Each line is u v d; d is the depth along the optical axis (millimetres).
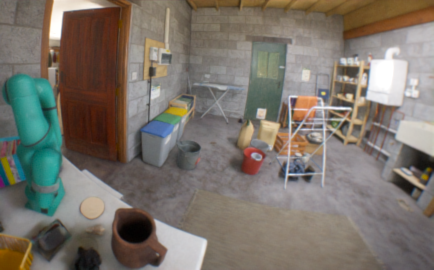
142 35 1797
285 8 2595
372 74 1012
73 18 1626
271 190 1072
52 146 337
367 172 669
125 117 1664
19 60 638
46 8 768
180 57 3236
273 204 885
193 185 1352
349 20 1659
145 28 1847
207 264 494
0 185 305
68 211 338
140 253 182
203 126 2974
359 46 1436
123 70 1609
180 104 2690
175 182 1410
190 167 1622
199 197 1167
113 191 500
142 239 280
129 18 1576
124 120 1650
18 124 252
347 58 1646
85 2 1914
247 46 3207
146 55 1892
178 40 3031
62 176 499
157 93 2323
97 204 397
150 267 198
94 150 1720
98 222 326
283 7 2642
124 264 176
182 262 212
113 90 1626
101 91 1643
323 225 463
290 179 1138
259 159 1345
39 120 291
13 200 288
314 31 2319
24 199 314
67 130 1747
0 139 432
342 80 1772
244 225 753
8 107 582
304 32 2461
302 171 1073
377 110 944
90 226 304
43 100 402
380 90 845
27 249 152
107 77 1623
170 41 2634
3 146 403
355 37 1524
